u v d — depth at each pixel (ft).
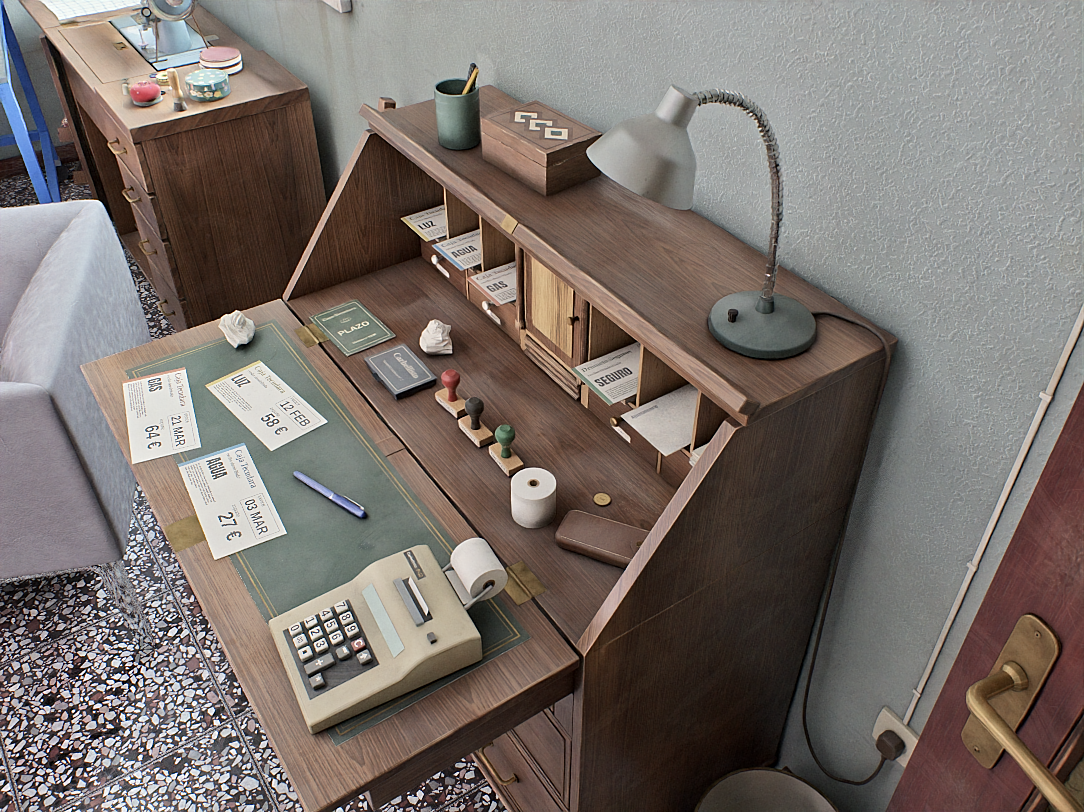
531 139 4.739
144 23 9.316
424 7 6.274
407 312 5.688
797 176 4.082
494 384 5.180
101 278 6.560
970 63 3.239
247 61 8.468
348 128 8.168
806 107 3.903
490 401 5.073
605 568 4.218
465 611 3.836
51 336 5.696
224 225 8.322
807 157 3.996
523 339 5.357
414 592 3.877
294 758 3.538
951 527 4.081
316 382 5.188
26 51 11.660
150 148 7.614
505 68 5.717
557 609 4.049
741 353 3.788
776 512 4.143
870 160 3.733
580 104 5.212
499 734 3.967
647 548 3.753
